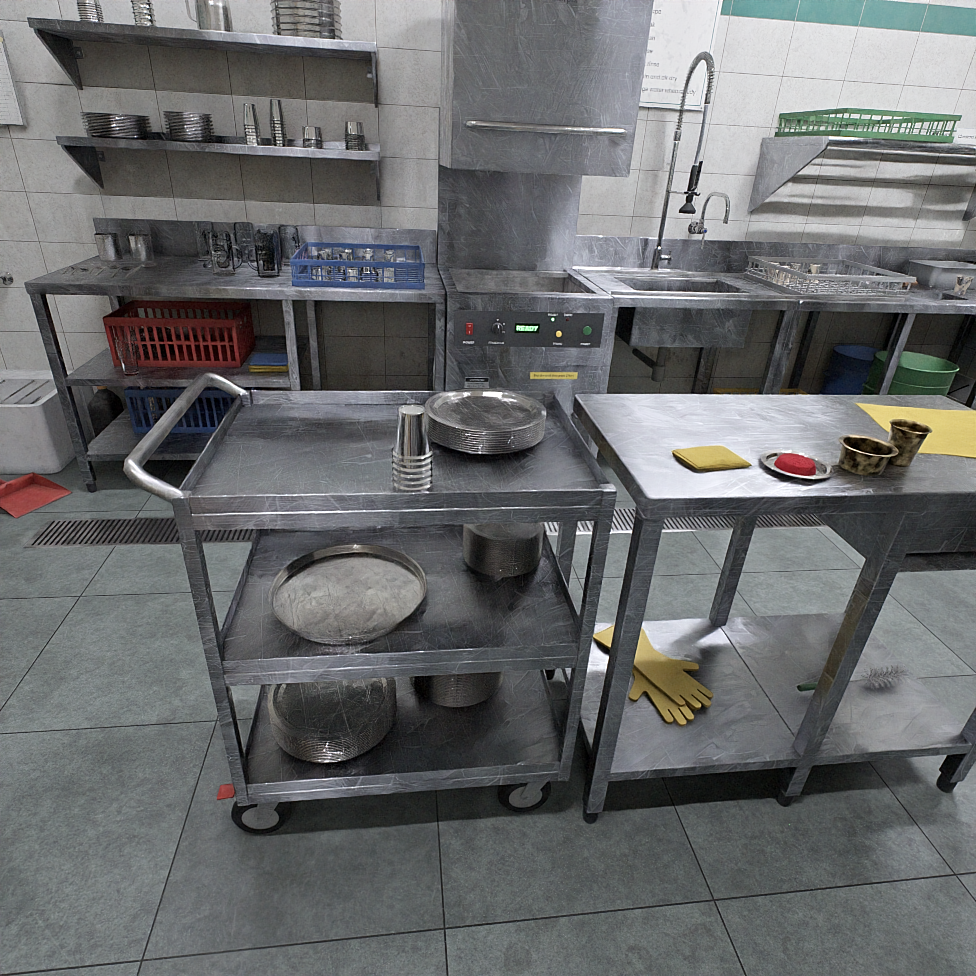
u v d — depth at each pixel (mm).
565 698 1777
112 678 1764
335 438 1225
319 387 3210
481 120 2092
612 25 2058
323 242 2779
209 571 2219
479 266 3004
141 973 1148
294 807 1448
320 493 1030
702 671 1642
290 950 1192
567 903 1290
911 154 3059
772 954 1224
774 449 1199
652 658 1651
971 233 3283
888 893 1338
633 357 3386
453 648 1196
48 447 2737
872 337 3499
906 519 1119
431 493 989
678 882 1338
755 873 1363
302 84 2632
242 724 1647
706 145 2930
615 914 1276
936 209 3201
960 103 2975
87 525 2436
